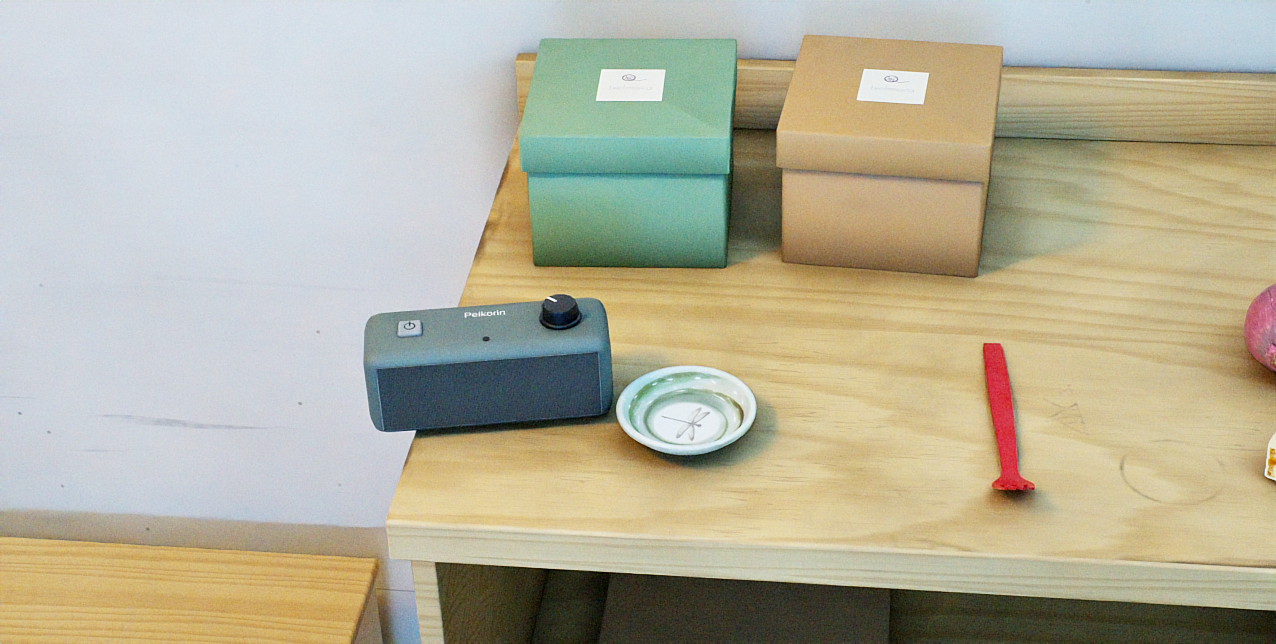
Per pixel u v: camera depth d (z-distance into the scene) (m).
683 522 1.454
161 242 2.047
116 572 2.162
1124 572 1.409
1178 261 1.686
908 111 1.652
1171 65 1.812
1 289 2.103
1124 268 1.681
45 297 2.102
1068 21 1.802
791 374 1.585
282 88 1.935
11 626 2.103
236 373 2.124
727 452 1.513
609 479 1.494
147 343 2.118
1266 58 1.798
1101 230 1.726
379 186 1.981
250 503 2.217
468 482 1.497
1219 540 1.419
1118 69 1.820
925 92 1.675
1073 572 1.415
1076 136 1.839
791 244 1.693
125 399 2.161
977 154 1.613
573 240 1.697
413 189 1.978
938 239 1.665
